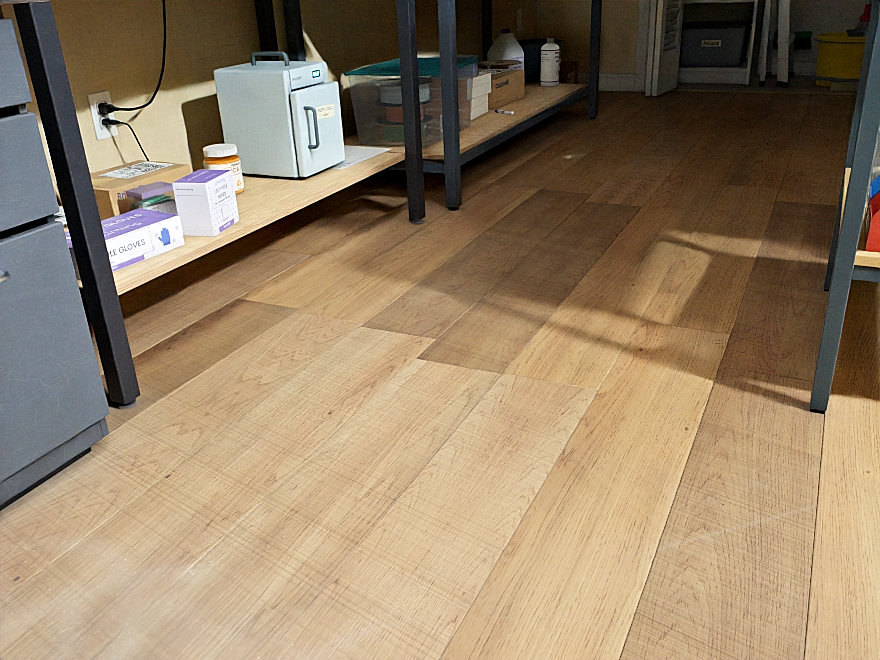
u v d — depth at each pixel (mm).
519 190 2784
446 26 2354
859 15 4686
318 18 2806
